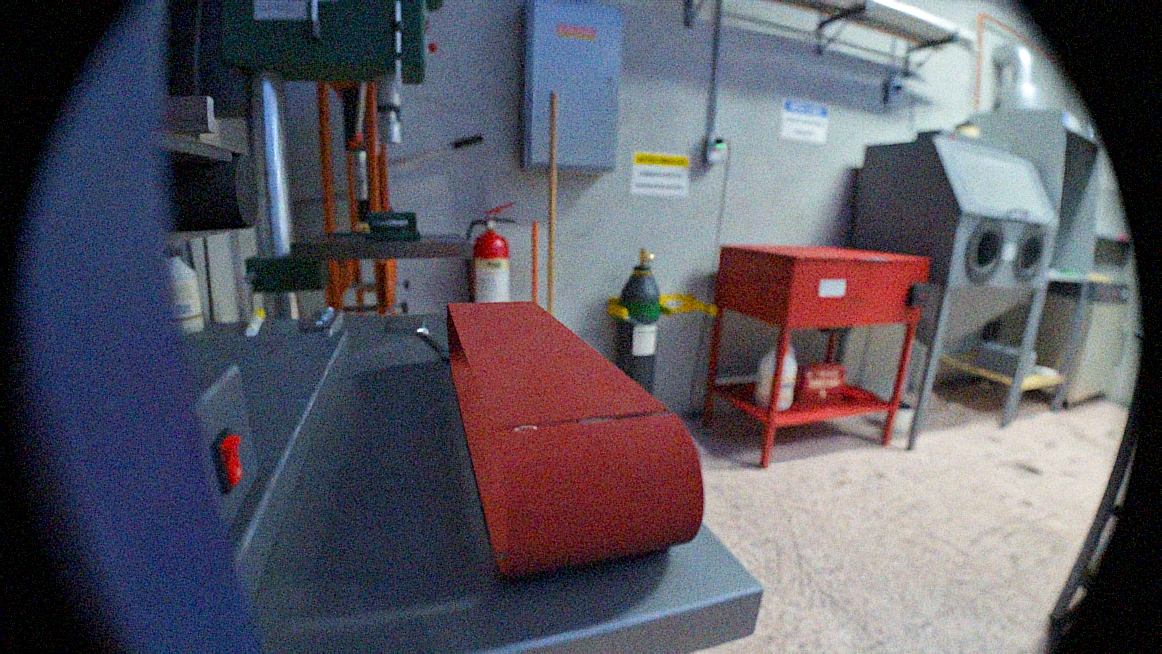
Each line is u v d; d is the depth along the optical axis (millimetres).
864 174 2352
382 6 806
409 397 483
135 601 56
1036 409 2740
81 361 51
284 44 777
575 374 329
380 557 260
